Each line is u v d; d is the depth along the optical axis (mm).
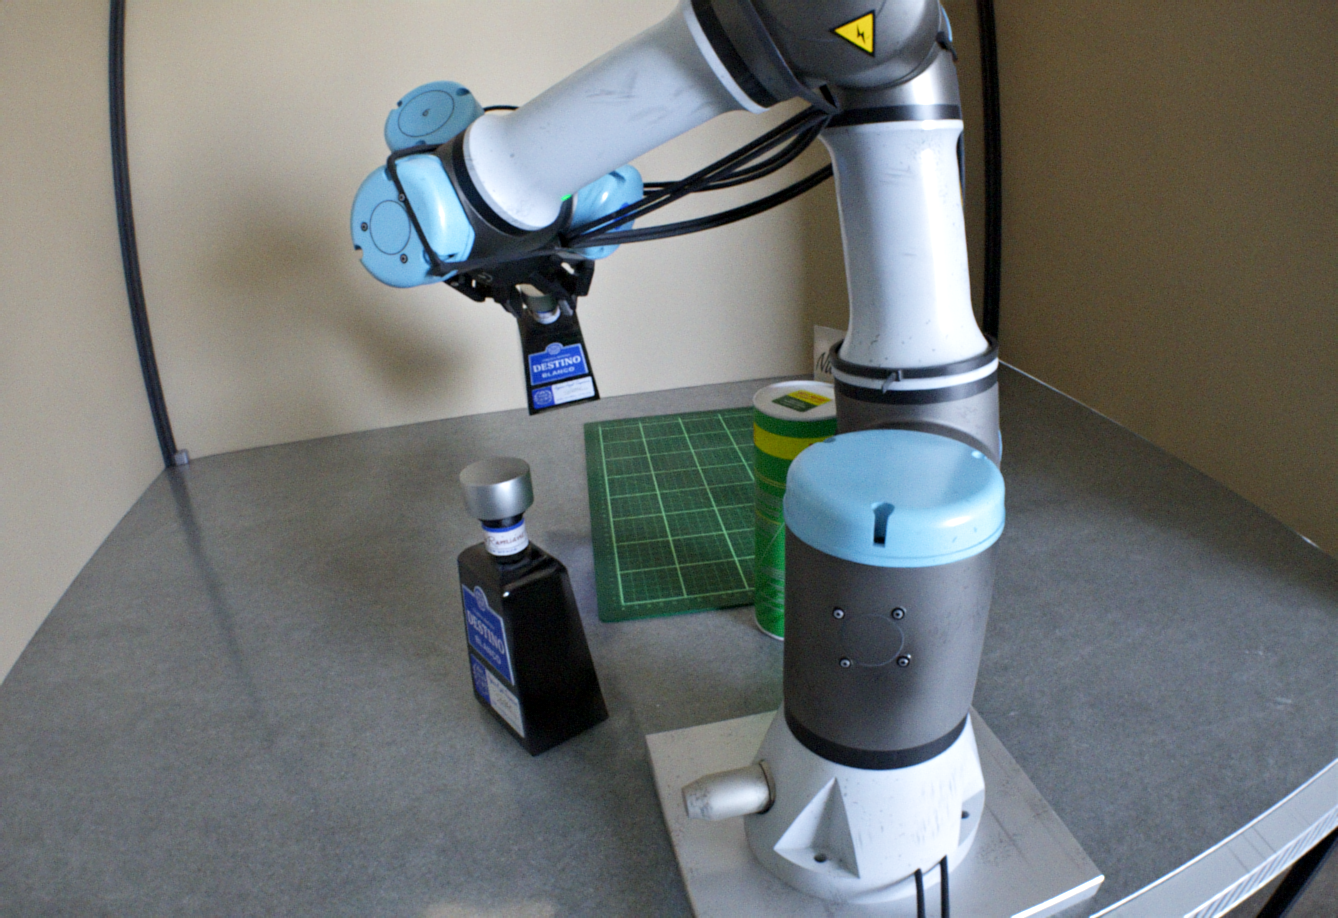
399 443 997
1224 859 323
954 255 363
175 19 752
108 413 806
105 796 395
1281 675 450
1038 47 909
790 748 346
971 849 356
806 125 335
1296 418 619
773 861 353
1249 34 542
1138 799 382
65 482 682
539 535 746
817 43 249
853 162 354
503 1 869
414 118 427
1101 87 811
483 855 393
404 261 334
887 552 277
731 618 606
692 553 696
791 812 342
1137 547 648
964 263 371
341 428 1042
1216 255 698
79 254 723
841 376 399
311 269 949
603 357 1091
